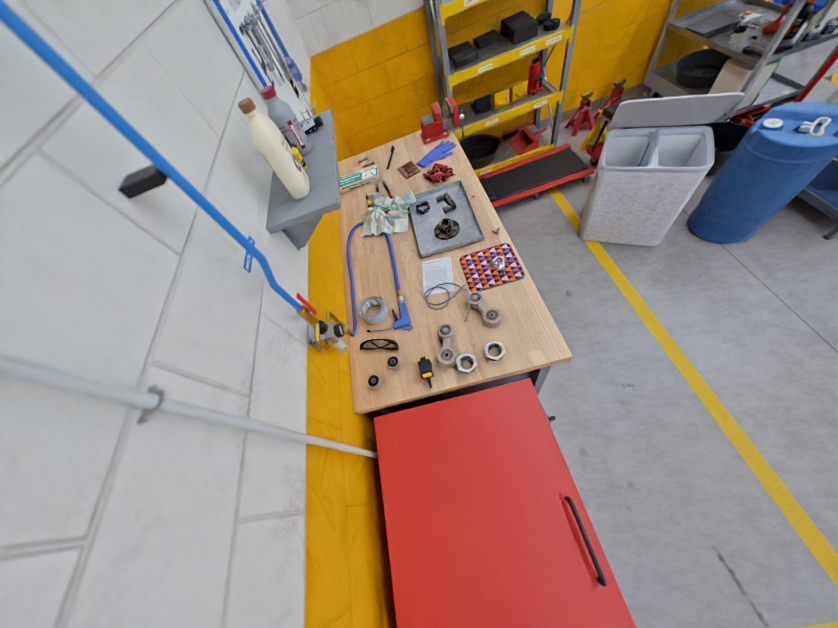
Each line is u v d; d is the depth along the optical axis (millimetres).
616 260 1999
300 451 670
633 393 1593
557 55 2385
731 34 2025
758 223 1687
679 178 1562
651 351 1669
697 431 1443
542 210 2384
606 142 1756
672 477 1385
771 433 1368
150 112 533
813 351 1474
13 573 246
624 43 2396
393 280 1269
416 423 953
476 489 820
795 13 1590
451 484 842
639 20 2286
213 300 548
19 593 246
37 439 281
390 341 1080
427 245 1313
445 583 740
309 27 2005
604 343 1758
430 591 740
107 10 507
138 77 530
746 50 1864
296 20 1966
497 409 908
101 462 322
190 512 398
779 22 1885
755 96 2018
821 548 1164
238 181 747
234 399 528
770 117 1486
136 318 403
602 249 2067
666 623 1176
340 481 803
